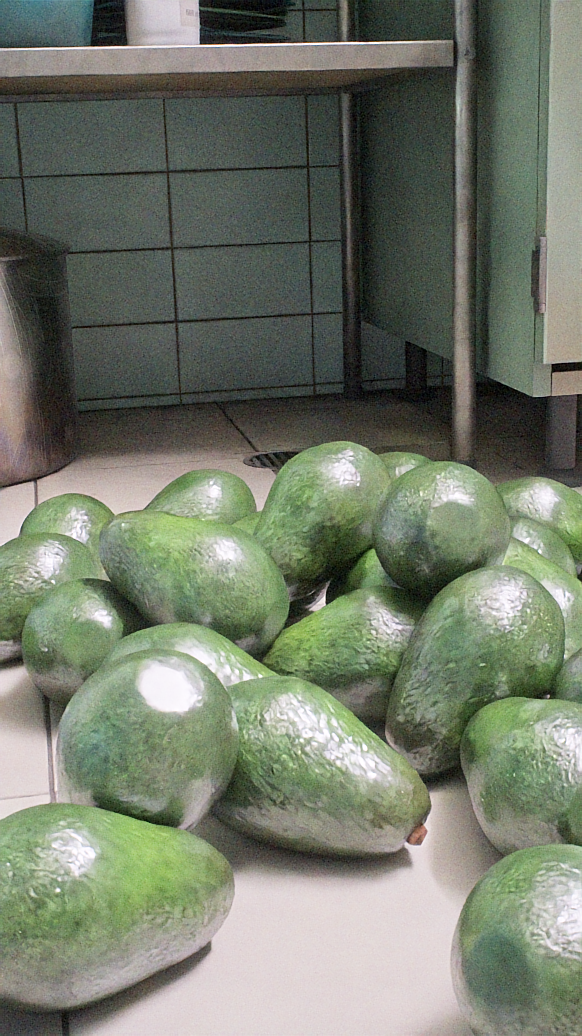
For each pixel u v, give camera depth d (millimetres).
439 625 546
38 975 384
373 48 974
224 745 450
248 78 1153
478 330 1079
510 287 999
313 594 733
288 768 478
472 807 535
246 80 1181
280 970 432
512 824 458
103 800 439
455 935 374
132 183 1367
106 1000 420
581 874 364
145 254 1389
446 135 1117
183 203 1383
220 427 1313
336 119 1392
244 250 1409
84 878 390
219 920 431
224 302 1419
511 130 970
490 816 467
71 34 973
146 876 405
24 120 1330
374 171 1352
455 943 371
